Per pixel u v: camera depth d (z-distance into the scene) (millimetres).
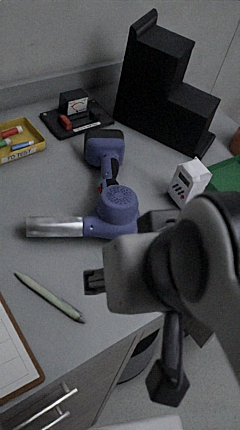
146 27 875
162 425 616
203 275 206
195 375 1597
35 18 874
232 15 1243
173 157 973
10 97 951
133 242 322
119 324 686
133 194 744
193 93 943
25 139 915
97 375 868
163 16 1083
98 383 929
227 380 1607
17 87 943
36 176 858
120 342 682
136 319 697
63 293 703
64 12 904
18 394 588
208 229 206
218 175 956
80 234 742
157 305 318
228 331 194
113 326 682
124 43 1069
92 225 739
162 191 896
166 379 307
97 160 877
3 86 926
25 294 689
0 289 687
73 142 943
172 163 959
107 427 602
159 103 927
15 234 760
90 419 1214
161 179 919
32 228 725
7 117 956
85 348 650
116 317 693
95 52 1034
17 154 866
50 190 841
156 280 280
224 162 966
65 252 755
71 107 960
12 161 872
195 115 904
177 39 884
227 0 1183
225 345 198
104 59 1068
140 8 1019
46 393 734
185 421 1485
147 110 955
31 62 945
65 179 867
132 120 993
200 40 1237
